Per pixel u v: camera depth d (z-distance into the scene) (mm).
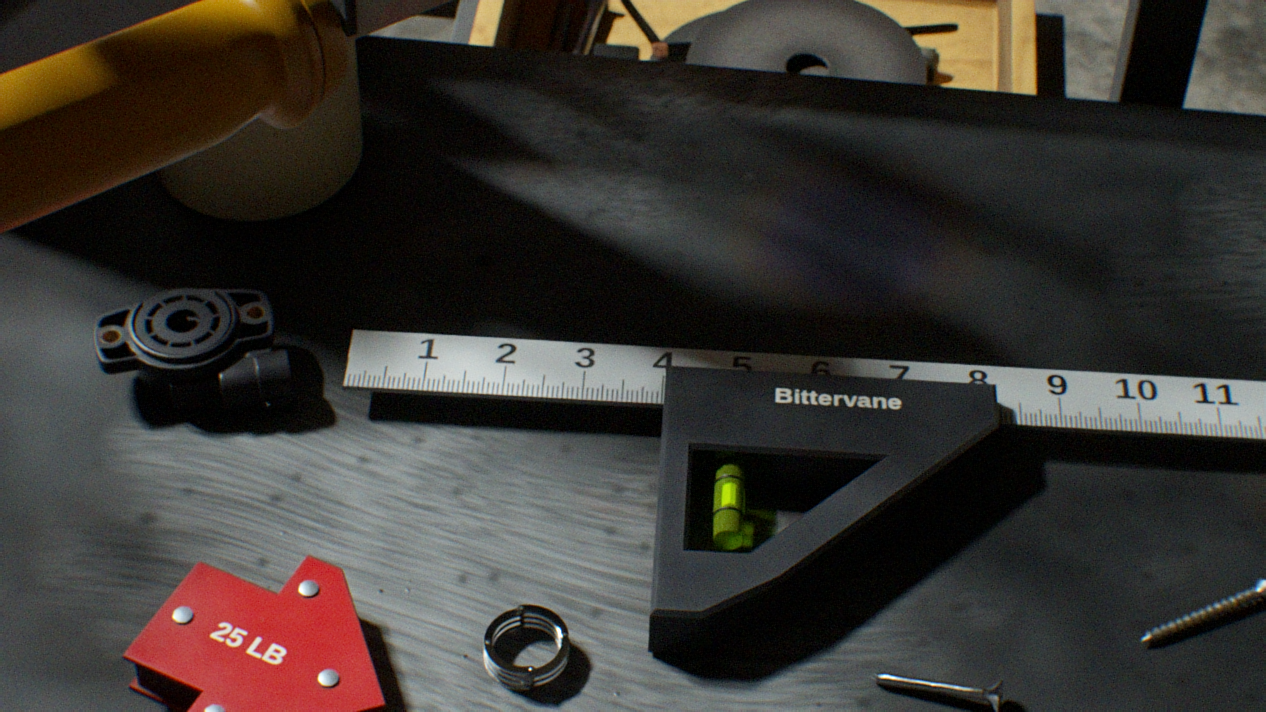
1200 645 721
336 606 701
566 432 773
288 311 808
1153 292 827
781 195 856
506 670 696
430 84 893
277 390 766
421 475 759
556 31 1332
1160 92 919
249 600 702
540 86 894
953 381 779
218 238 832
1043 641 720
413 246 832
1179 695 708
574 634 717
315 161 825
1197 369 802
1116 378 782
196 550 735
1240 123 891
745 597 705
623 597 727
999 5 1360
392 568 732
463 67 900
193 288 784
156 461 759
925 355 803
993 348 806
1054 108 894
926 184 862
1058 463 771
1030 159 874
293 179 825
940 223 848
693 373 766
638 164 865
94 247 827
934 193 859
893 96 896
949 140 880
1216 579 739
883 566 739
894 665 712
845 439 748
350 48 818
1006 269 833
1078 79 2333
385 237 834
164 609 699
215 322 777
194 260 824
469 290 817
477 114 882
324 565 712
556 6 1363
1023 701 705
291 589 705
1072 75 2337
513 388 771
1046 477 766
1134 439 779
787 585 713
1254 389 781
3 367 786
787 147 874
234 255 826
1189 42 902
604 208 848
